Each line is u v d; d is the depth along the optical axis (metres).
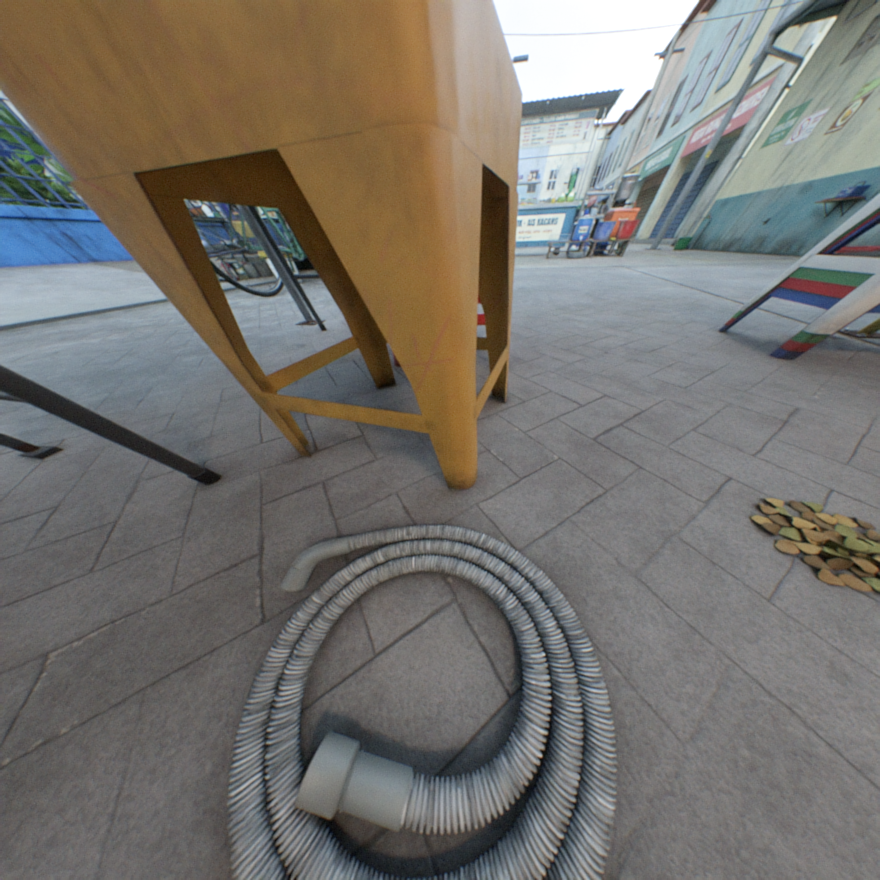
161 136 0.120
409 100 0.095
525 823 0.147
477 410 0.277
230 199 0.234
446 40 0.092
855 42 2.928
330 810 0.143
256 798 0.156
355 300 0.432
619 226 3.948
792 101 3.564
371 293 0.155
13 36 0.106
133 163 0.133
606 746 0.165
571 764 0.161
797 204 3.234
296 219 0.297
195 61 0.098
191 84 0.103
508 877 0.132
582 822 0.145
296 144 0.109
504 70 0.147
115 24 0.096
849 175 2.749
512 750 0.164
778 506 0.320
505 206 0.271
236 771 0.162
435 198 0.114
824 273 0.628
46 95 0.120
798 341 0.647
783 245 3.313
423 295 0.147
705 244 4.759
